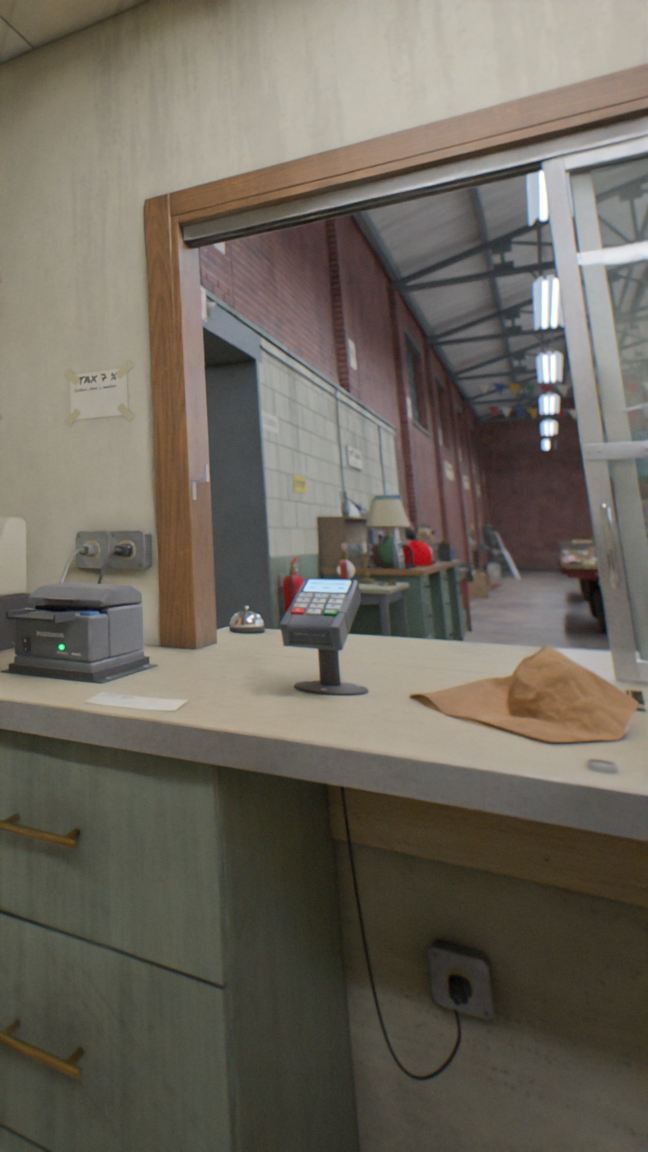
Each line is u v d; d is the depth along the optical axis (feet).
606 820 2.291
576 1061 3.780
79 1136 3.236
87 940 3.358
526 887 3.979
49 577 5.893
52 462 6.030
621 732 2.830
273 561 17.361
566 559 30.073
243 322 17.238
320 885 4.173
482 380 70.952
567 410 86.975
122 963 3.235
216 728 2.999
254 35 5.561
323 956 4.078
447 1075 4.059
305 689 3.689
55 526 5.929
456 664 4.479
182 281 5.610
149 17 6.110
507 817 3.985
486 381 71.728
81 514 5.814
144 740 3.145
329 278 27.594
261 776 3.579
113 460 5.724
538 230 31.567
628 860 3.700
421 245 38.020
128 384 5.745
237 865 3.222
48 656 4.130
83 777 3.461
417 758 2.587
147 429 5.602
